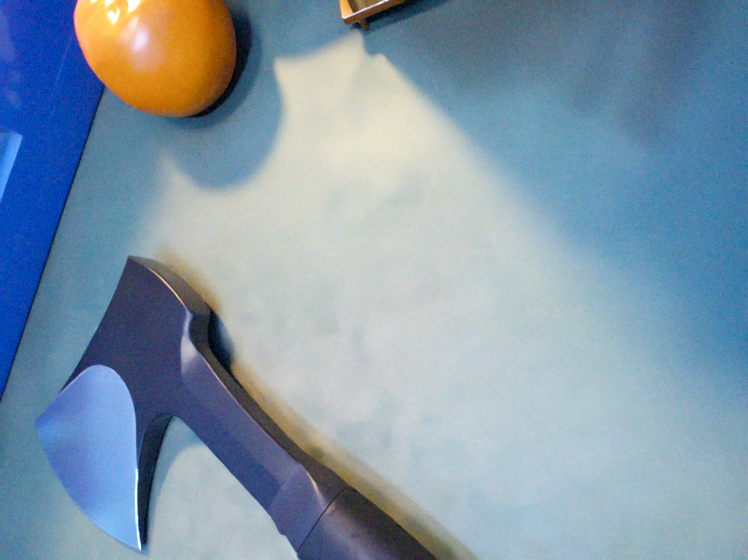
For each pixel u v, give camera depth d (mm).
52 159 209
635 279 124
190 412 153
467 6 157
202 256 183
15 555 194
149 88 162
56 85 203
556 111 140
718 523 109
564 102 139
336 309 157
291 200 171
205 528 161
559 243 133
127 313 171
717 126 123
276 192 174
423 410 140
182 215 191
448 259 145
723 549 108
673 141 126
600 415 122
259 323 167
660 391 118
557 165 137
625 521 116
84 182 218
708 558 108
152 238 195
